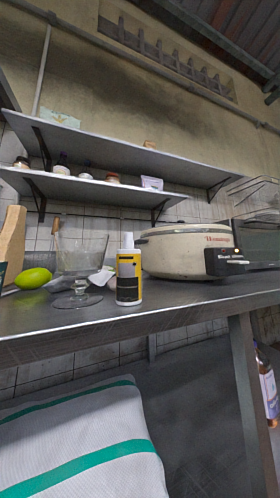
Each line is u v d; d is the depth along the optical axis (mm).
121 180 859
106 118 928
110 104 962
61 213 690
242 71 1846
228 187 1215
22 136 586
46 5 949
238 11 1405
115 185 574
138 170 839
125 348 674
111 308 206
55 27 937
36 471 277
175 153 1087
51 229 669
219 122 1399
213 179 954
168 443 373
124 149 668
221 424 413
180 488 302
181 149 1121
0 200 622
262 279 403
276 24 1510
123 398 419
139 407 410
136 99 1059
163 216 912
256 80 1929
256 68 1745
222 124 1411
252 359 266
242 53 1613
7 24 818
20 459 294
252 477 242
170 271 354
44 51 844
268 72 1786
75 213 723
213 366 623
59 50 908
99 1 1185
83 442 318
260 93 1910
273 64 1791
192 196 1041
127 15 1256
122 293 216
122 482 269
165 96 1189
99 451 306
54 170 593
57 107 822
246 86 1799
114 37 1182
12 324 162
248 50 1660
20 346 140
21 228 399
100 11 1234
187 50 1479
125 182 865
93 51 1008
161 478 286
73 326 159
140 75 1134
